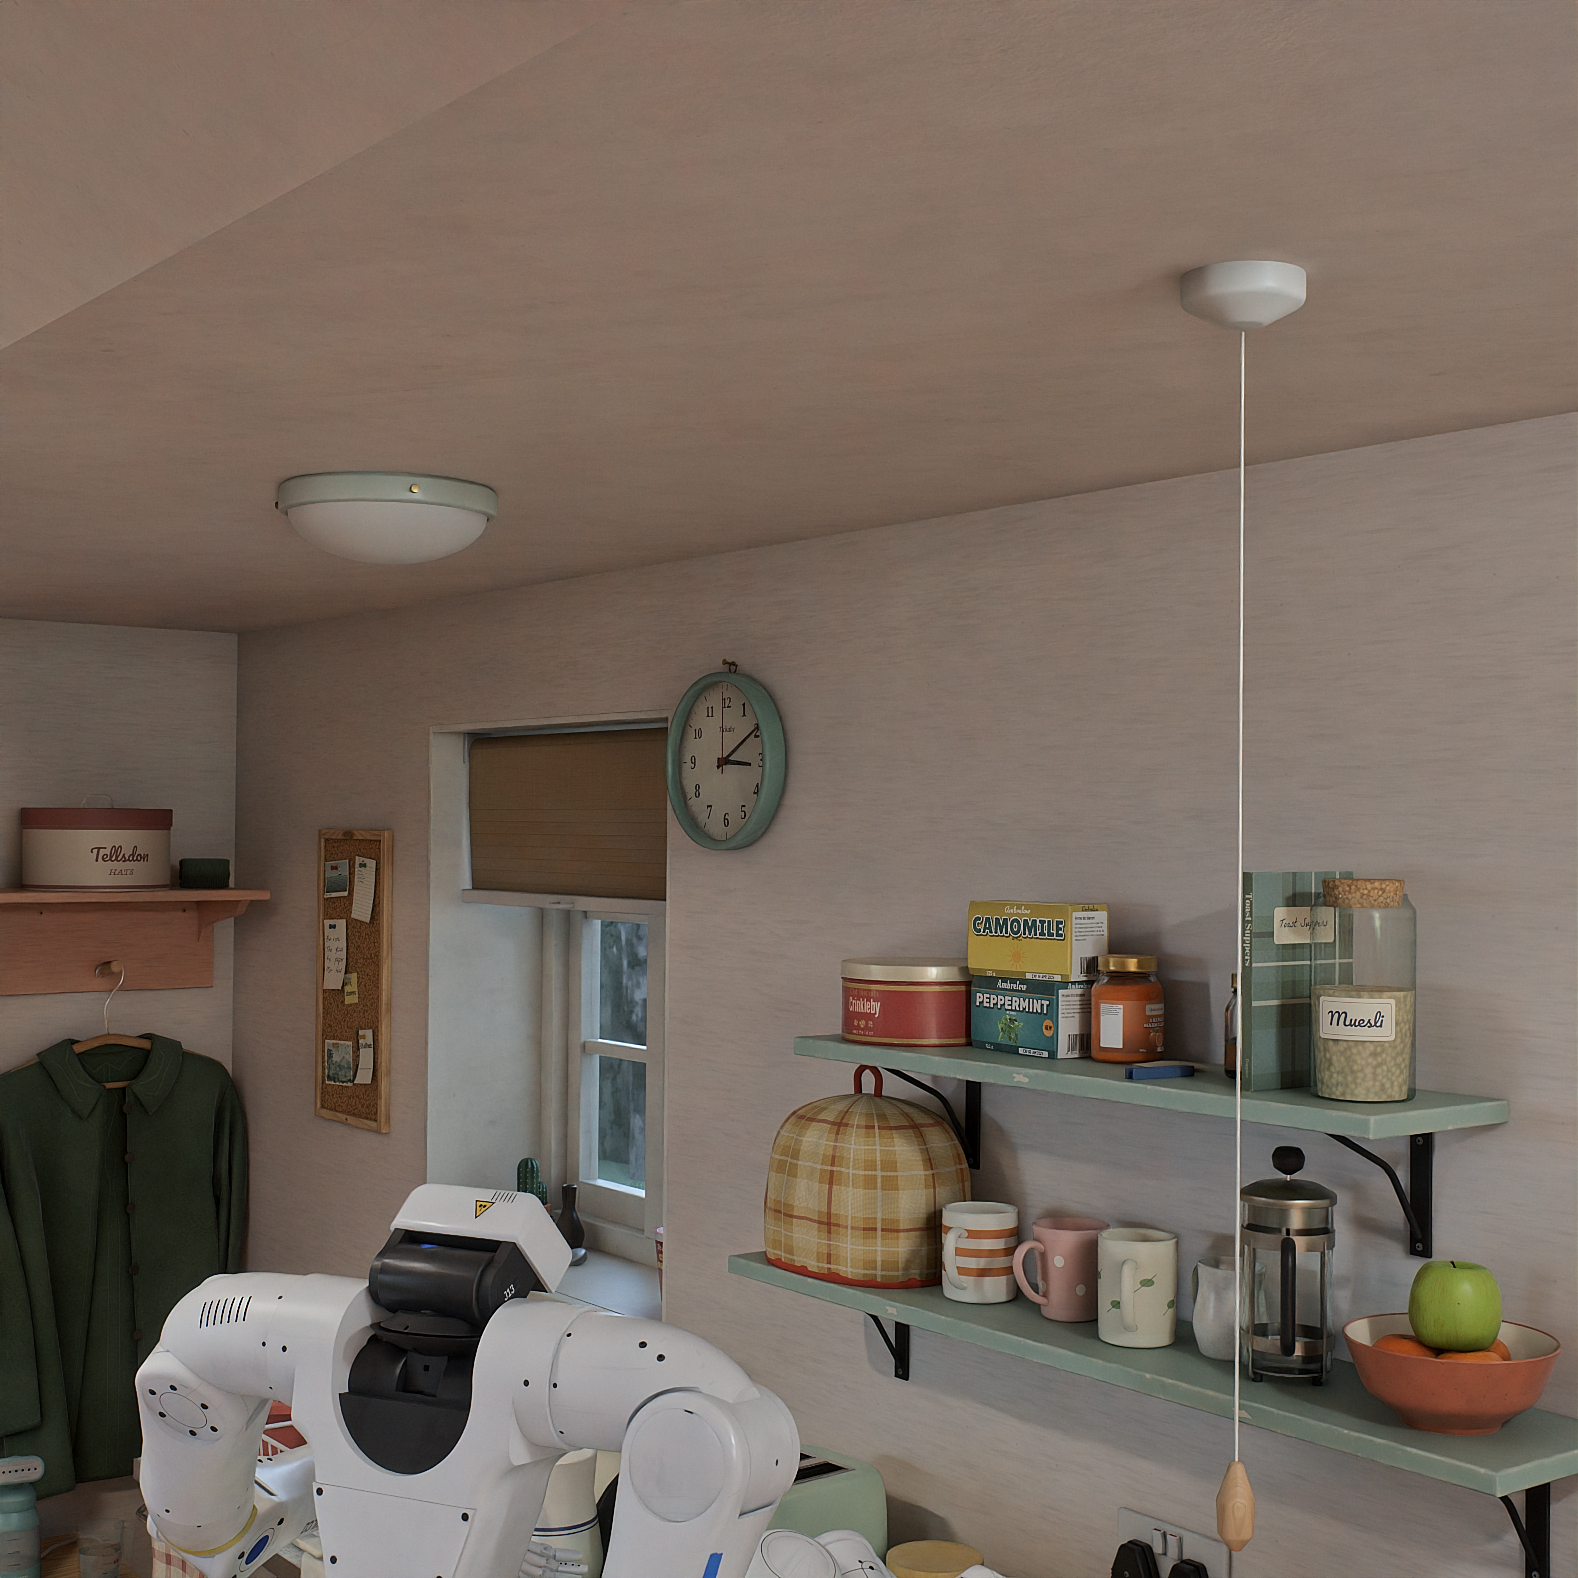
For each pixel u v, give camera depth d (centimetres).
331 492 227.5
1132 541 231.6
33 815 382.6
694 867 296.5
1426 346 164.4
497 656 341.3
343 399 188.8
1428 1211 199.4
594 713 317.9
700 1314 293.5
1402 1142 202.5
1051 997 223.9
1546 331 159.1
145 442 211.1
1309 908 202.0
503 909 366.5
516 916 368.0
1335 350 166.0
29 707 399.3
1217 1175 220.5
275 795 408.3
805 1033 276.0
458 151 118.9
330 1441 158.4
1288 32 100.1
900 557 262.5
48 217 147.2
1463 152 117.5
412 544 232.7
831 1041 240.4
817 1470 249.6
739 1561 146.4
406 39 108.8
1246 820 218.3
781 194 126.4
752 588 286.8
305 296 152.0
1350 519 208.5
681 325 159.7
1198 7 97.1
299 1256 396.2
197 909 416.7
